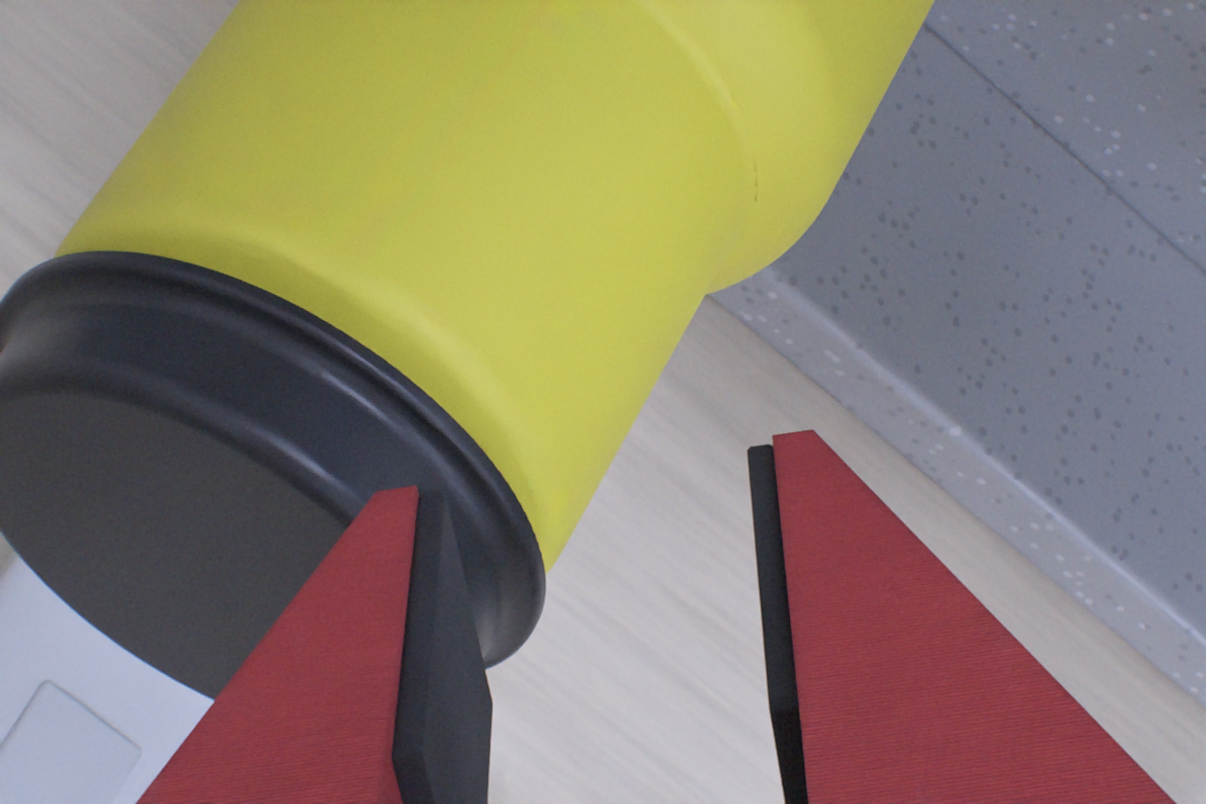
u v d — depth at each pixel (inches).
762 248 12.36
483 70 10.87
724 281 12.65
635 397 11.36
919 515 20.03
